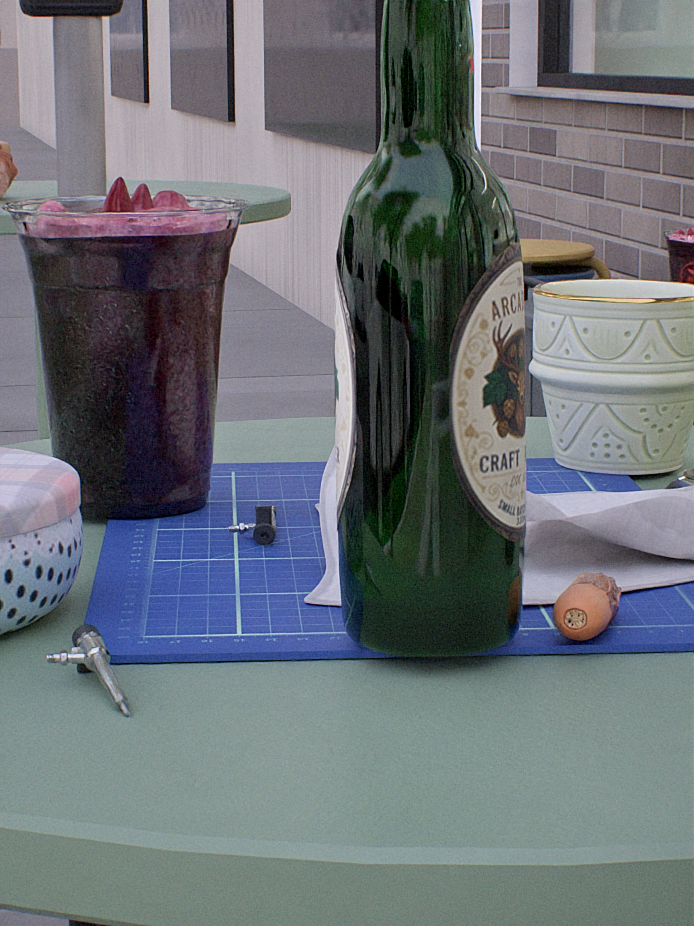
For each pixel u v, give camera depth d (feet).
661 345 2.918
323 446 3.264
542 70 15.457
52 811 1.710
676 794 1.742
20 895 1.707
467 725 1.921
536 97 14.910
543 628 2.202
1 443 16.106
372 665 2.109
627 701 1.989
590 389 2.944
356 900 1.630
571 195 14.225
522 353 2.068
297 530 2.653
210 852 1.646
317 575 2.427
